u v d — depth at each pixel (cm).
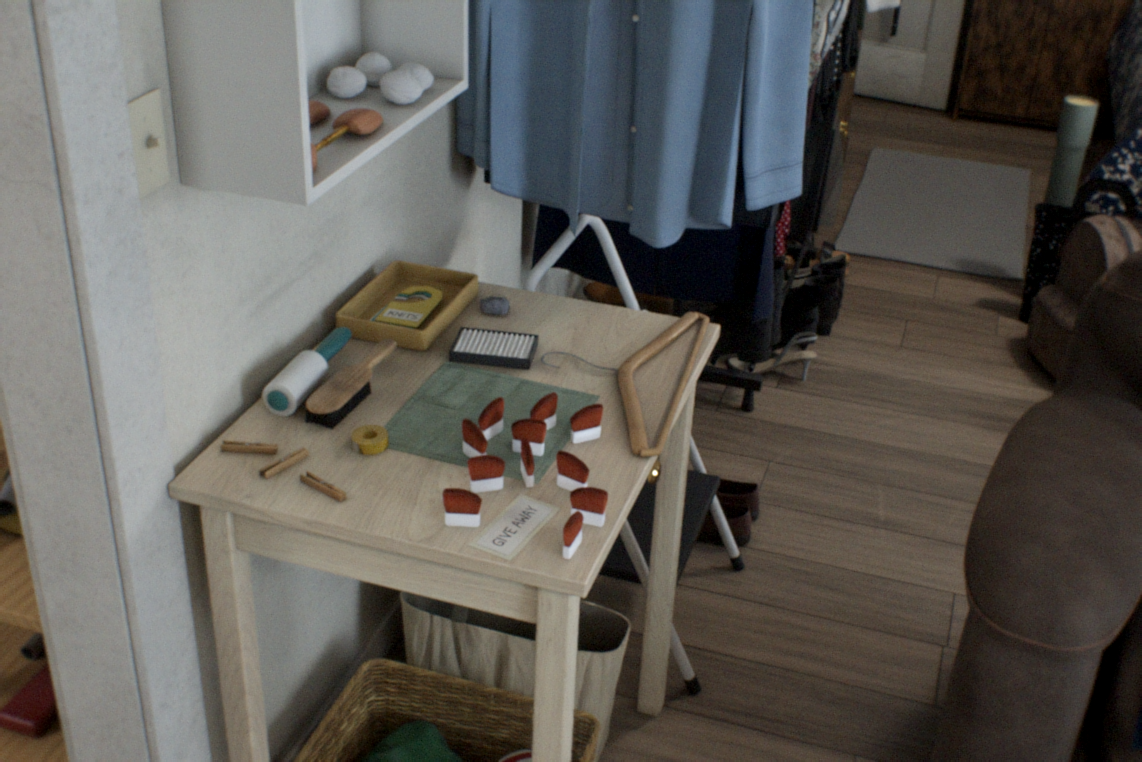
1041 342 362.1
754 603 274.6
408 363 196.6
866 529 298.7
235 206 174.2
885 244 436.9
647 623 235.5
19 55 132.7
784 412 342.0
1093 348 235.1
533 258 305.5
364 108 176.1
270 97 151.4
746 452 324.7
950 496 311.4
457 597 165.3
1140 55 442.6
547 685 166.0
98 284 146.2
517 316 211.1
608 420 184.8
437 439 178.6
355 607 240.0
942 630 269.3
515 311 212.6
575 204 230.5
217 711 196.2
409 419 182.8
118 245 148.3
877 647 264.1
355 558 167.7
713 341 207.8
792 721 245.3
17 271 146.0
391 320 205.0
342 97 186.0
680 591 277.1
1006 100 541.5
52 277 144.8
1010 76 536.7
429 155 233.3
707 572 283.0
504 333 202.6
